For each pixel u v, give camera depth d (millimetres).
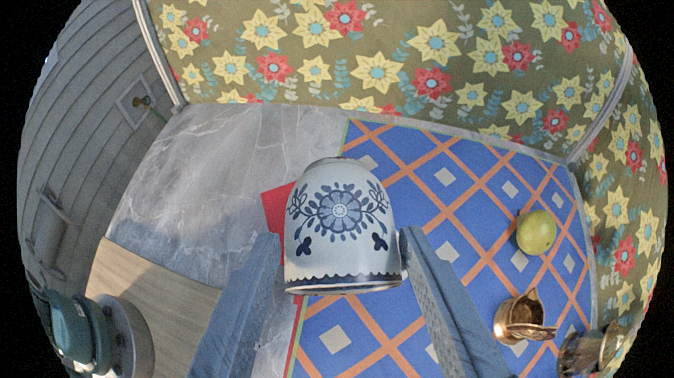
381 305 290
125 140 1017
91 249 818
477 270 308
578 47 210
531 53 269
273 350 260
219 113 479
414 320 278
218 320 72
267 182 385
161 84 1197
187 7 290
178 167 406
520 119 386
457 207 360
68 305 121
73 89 538
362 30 325
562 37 215
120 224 342
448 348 65
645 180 157
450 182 383
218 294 279
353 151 414
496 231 337
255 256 109
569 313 252
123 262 289
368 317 282
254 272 99
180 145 436
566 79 273
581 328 232
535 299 244
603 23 124
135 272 283
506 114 389
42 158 425
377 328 275
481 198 367
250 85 450
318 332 273
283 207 328
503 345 248
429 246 113
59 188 575
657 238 99
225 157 414
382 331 273
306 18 318
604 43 160
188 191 378
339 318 282
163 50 370
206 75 432
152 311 256
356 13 301
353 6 292
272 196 337
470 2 241
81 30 398
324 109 472
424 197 369
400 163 402
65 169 607
